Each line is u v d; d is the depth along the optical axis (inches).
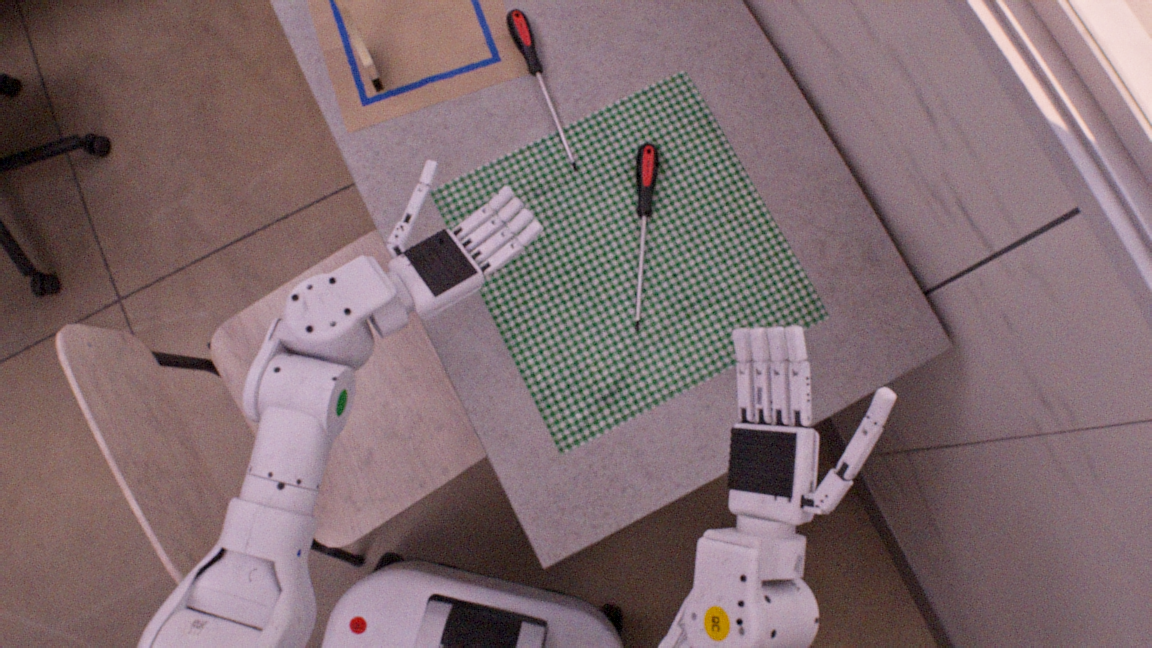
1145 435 30.92
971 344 40.75
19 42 74.85
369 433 50.35
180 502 39.11
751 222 41.25
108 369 40.02
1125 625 37.69
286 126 73.19
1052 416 36.68
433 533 66.27
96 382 38.45
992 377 40.22
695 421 39.27
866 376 39.79
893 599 65.56
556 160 41.78
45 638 63.95
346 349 33.63
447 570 55.17
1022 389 38.12
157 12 75.50
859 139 41.91
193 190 71.89
